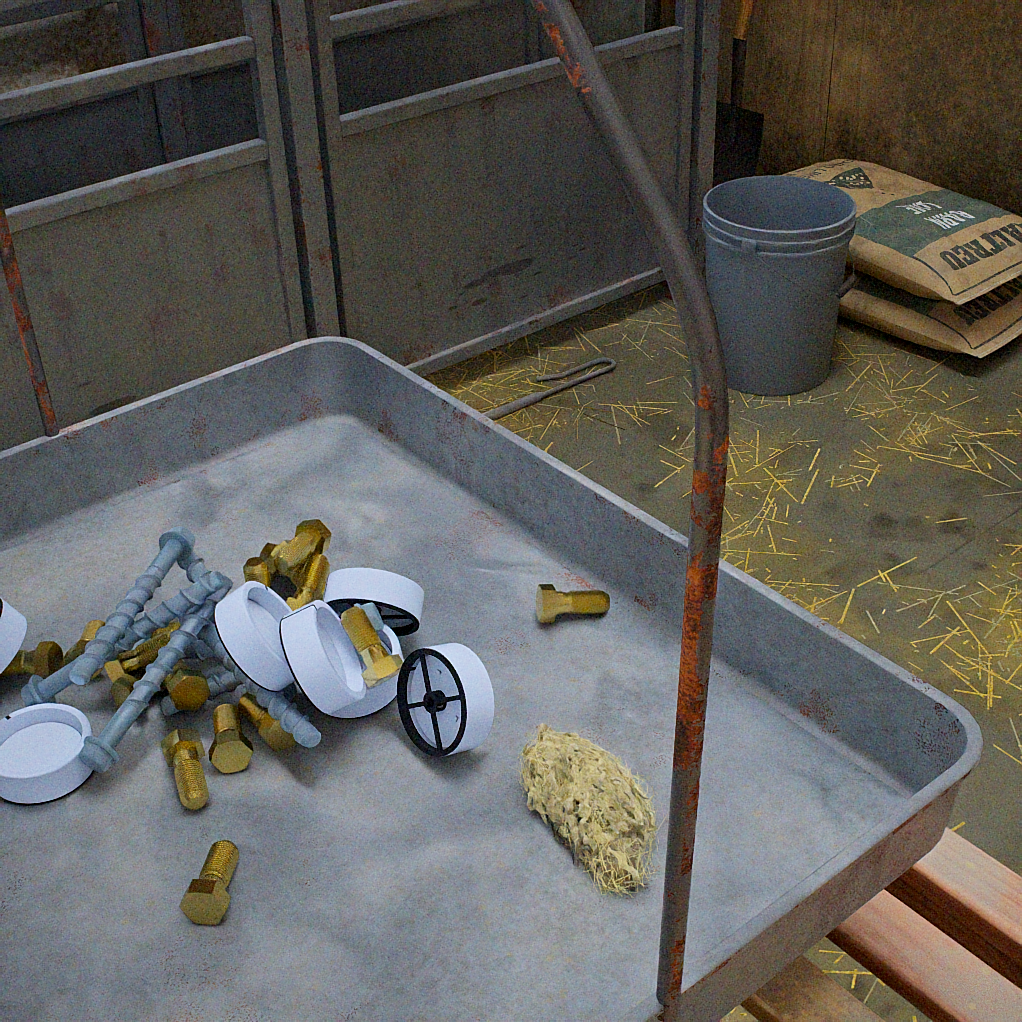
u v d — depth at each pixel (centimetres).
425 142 260.3
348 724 72.3
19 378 228.0
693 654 41.1
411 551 84.8
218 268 243.4
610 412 283.1
